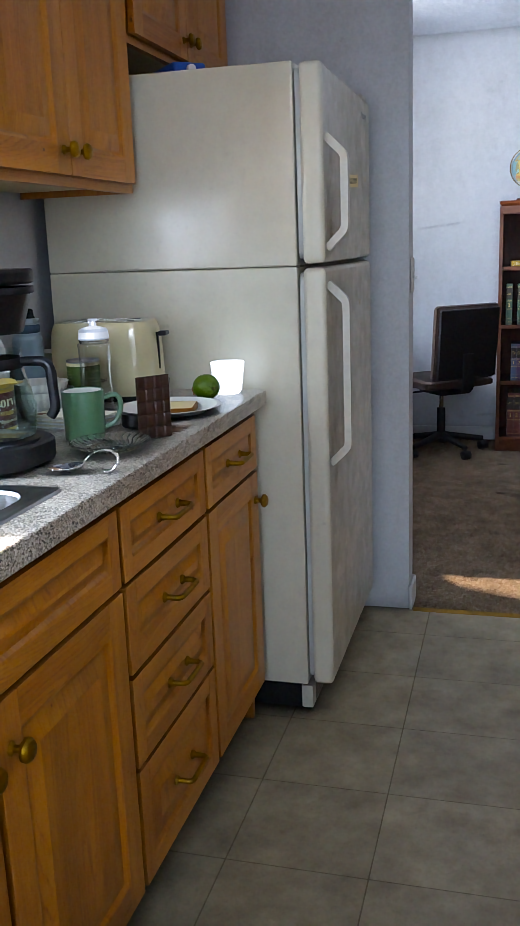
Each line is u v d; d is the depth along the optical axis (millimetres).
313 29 2858
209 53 2746
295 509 2403
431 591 3377
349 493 2665
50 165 1828
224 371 2221
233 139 2222
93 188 2062
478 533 4020
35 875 1268
